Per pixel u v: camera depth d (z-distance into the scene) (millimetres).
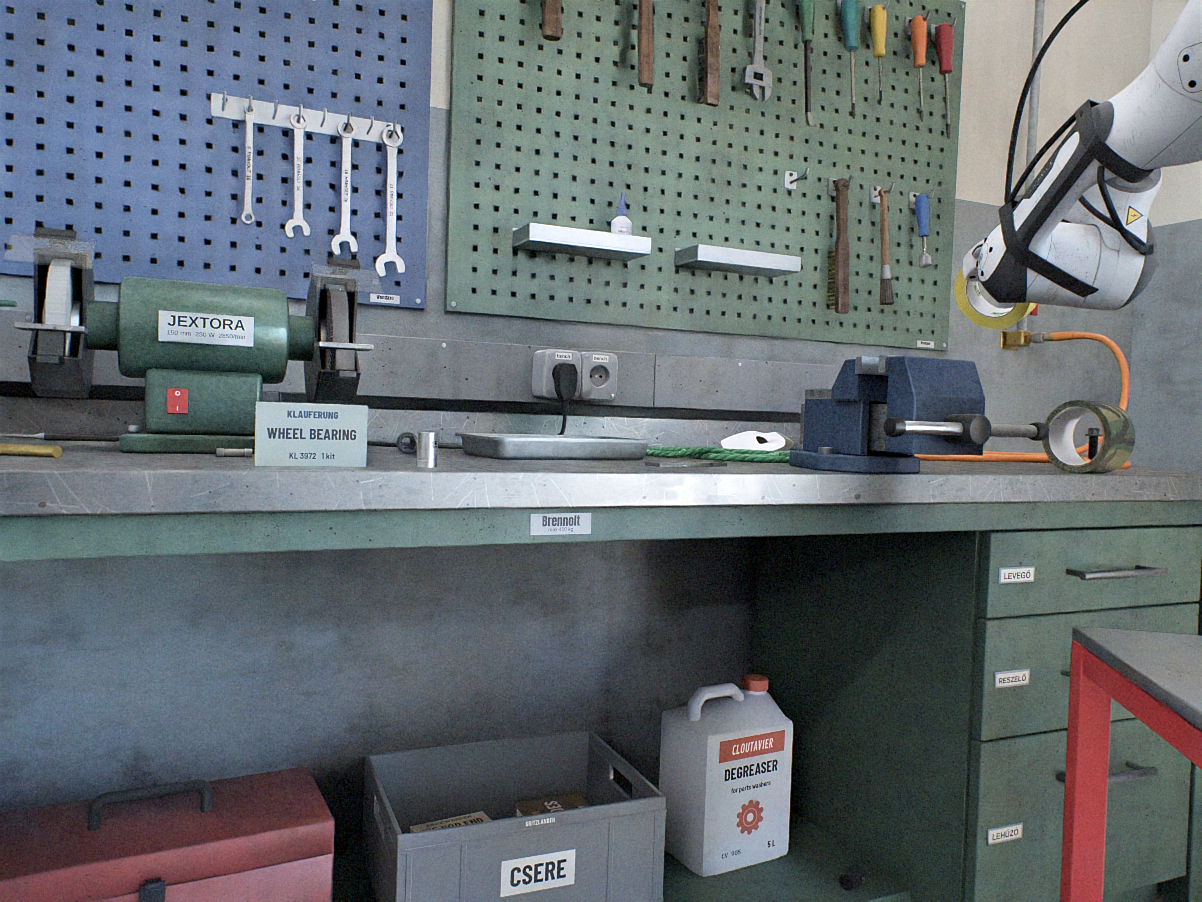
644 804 1341
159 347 1072
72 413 1383
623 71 1739
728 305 1862
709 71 1761
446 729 1672
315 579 1562
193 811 1212
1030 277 1044
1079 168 933
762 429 1913
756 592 1948
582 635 1780
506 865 1261
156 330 1066
